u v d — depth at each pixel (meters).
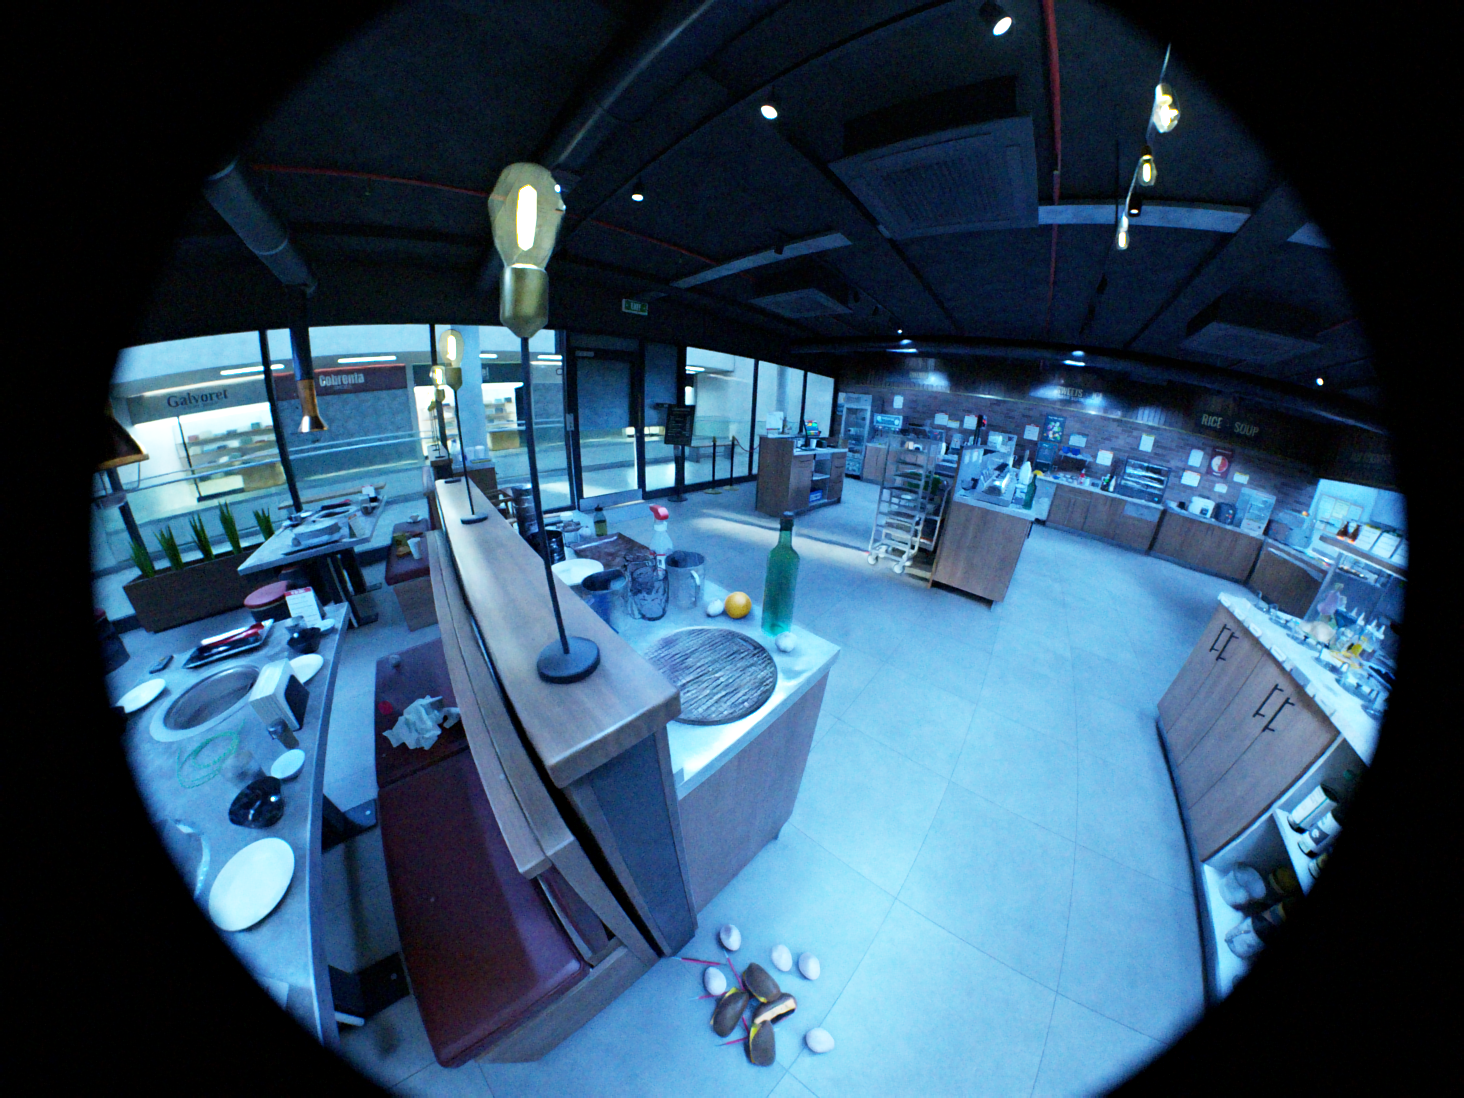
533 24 0.520
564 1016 0.416
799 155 1.344
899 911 0.817
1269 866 0.426
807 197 1.739
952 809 1.149
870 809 1.183
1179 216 0.910
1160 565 3.946
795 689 0.667
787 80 0.836
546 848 0.309
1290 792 0.425
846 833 1.093
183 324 0.976
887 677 1.934
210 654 0.541
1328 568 1.748
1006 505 2.422
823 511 5.237
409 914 0.419
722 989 0.603
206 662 0.521
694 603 0.880
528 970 0.400
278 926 0.187
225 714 0.432
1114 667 1.891
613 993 0.545
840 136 1.236
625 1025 0.512
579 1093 0.344
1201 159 0.587
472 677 0.540
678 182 1.715
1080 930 0.632
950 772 1.316
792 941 0.753
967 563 2.734
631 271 3.179
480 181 1.402
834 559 3.549
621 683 0.331
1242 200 0.627
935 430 6.839
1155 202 0.928
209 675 0.499
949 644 2.235
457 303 2.658
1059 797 1.115
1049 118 0.789
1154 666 1.849
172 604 1.194
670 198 1.901
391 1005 0.380
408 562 1.932
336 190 1.022
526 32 0.543
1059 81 0.604
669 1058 0.452
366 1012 0.333
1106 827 0.937
